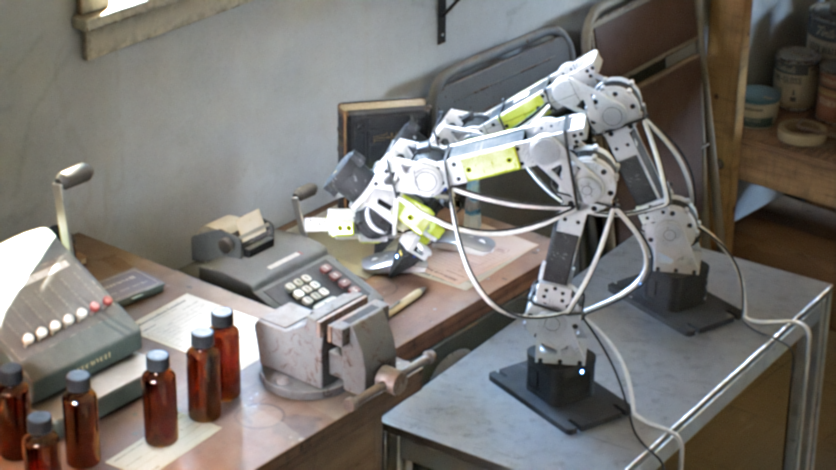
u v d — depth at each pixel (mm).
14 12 3028
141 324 2972
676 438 3099
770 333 3397
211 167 3472
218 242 3280
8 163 3100
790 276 3590
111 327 2775
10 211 3130
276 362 2817
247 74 3481
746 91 4828
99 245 3211
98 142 3241
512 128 3352
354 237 3207
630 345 3353
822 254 4799
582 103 4214
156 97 3318
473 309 3402
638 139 3399
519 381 3220
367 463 2861
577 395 3163
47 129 3145
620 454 3045
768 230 4916
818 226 4940
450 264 3525
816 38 4961
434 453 3087
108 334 2765
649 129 3329
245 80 3481
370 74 3754
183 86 3362
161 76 3314
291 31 3543
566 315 3088
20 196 3138
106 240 3316
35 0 3055
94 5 3131
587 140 4250
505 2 4039
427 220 3067
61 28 3112
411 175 3035
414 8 3806
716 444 4346
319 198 3733
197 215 3477
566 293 3084
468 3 3940
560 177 3020
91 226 3280
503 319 3482
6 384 2586
